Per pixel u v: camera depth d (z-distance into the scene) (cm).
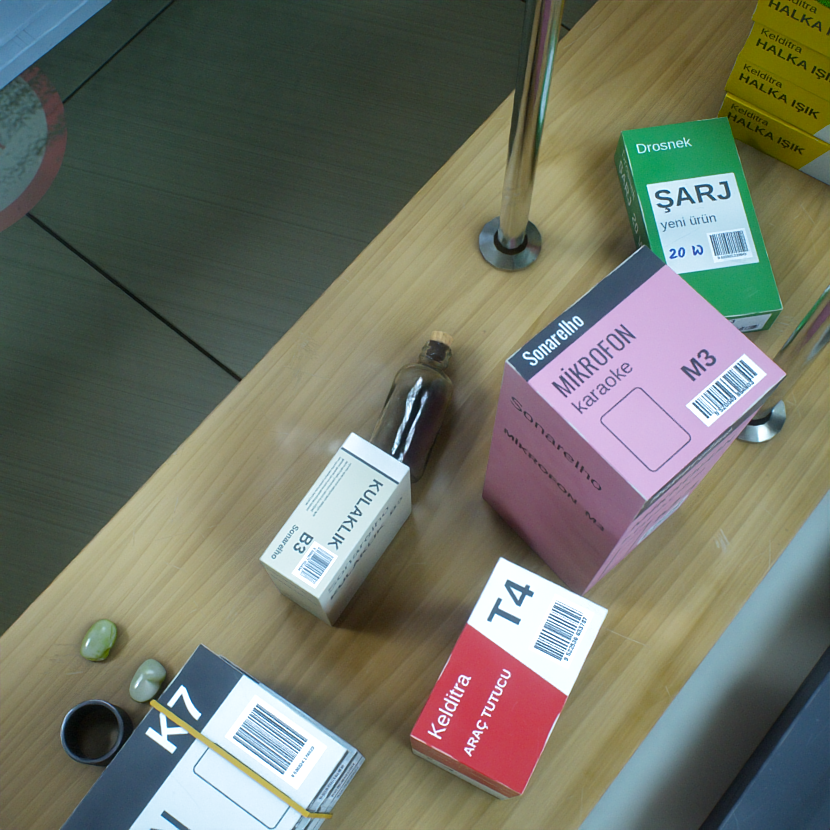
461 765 58.0
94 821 55.9
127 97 142.4
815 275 81.4
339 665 72.9
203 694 57.8
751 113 81.9
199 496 76.7
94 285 134.0
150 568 75.1
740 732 73.1
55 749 71.4
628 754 70.9
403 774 70.7
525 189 73.6
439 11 146.1
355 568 69.3
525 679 57.8
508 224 78.1
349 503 66.1
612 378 53.5
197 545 75.6
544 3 56.8
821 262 81.8
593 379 53.5
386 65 143.5
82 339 131.7
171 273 134.4
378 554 73.8
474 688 57.7
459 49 144.1
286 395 79.0
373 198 137.3
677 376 53.4
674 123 85.7
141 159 139.5
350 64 143.6
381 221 136.2
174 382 129.8
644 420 52.8
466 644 58.4
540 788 70.3
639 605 73.9
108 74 143.6
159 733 57.2
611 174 84.4
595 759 70.8
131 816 55.9
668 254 78.2
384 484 66.4
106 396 129.4
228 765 56.6
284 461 77.4
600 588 74.3
